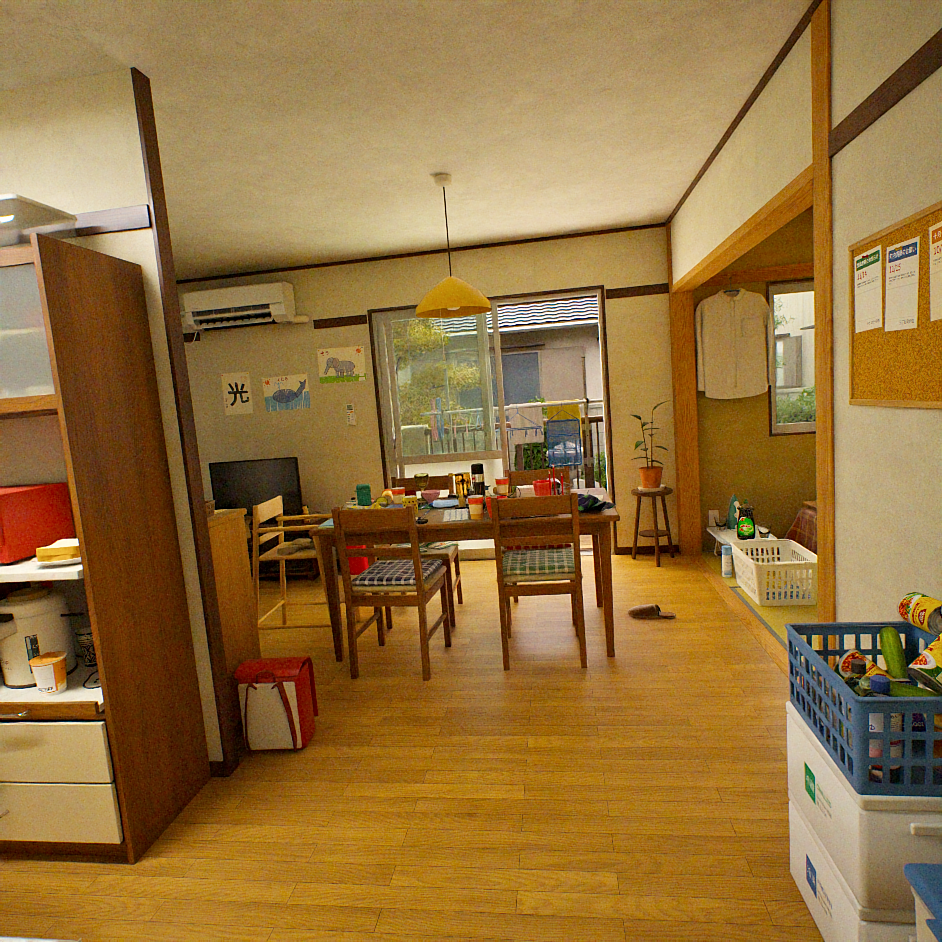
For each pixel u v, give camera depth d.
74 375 1.755
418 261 4.798
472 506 3.057
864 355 1.775
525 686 2.809
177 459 2.159
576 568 2.909
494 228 4.280
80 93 2.039
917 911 0.997
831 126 1.913
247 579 2.664
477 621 3.672
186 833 1.996
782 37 2.139
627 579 4.234
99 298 1.872
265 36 1.895
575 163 3.173
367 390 4.987
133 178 2.050
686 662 2.917
